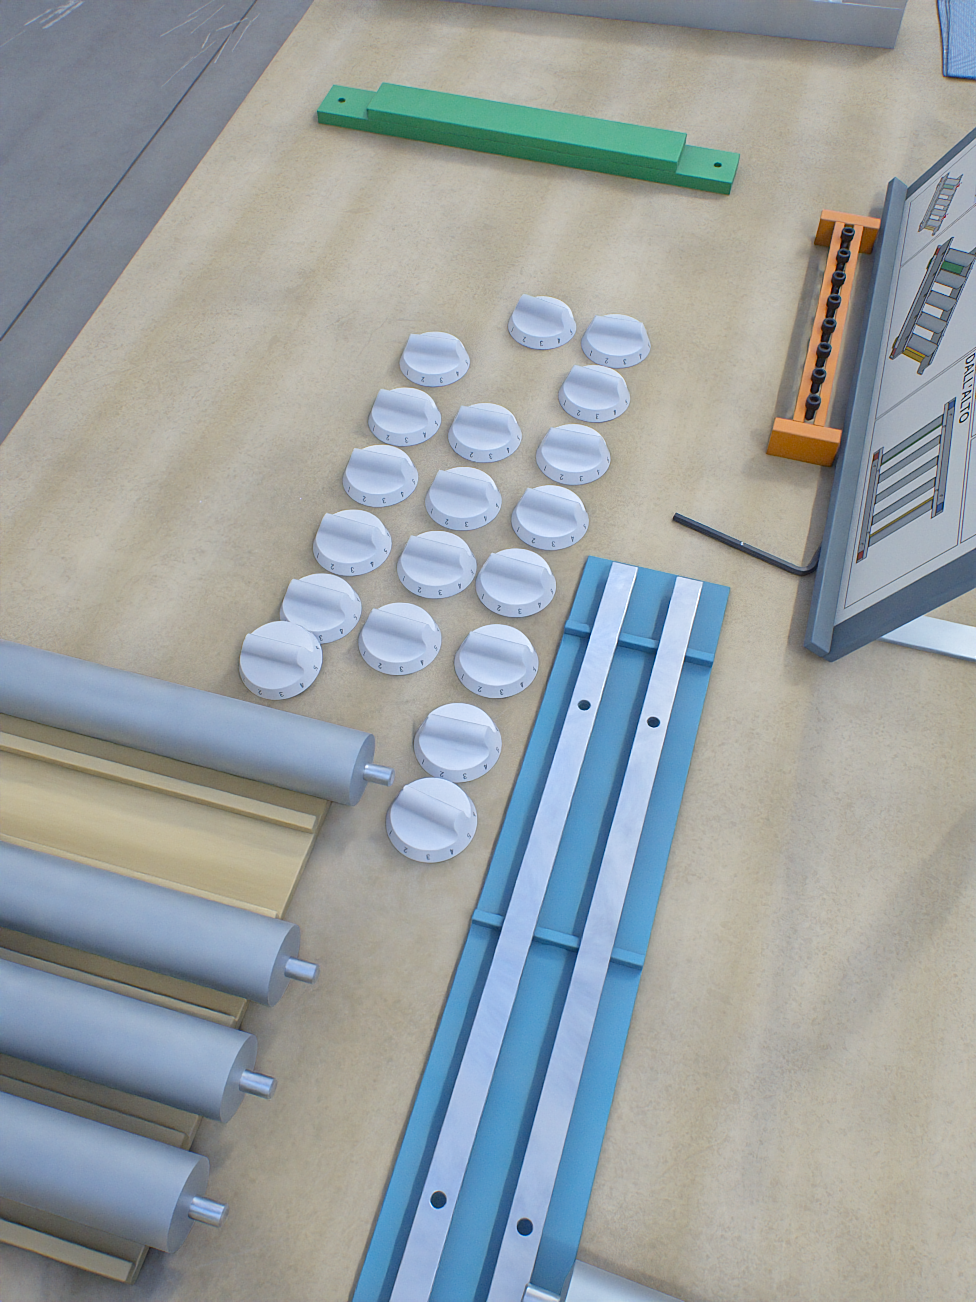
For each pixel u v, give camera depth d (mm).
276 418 840
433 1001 614
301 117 1037
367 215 963
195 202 972
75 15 2705
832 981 620
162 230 953
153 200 2338
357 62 1084
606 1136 578
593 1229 555
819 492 803
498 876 646
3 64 2596
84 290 2193
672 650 713
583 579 756
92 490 803
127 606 750
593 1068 590
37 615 746
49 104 2515
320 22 1120
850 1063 597
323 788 643
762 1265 547
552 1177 553
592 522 788
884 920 638
